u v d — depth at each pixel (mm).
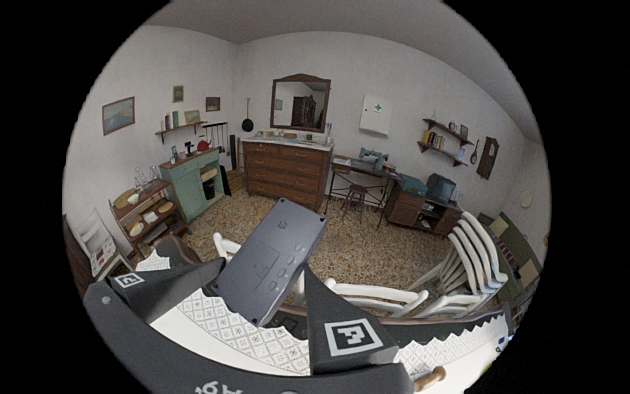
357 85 1442
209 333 228
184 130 1365
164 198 1247
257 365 191
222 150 2177
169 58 572
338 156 1959
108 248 416
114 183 591
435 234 1867
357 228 1885
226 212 1873
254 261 138
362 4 378
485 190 1323
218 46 1058
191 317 246
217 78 1443
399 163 1809
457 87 847
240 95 1885
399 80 1208
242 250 145
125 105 417
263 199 2244
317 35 1118
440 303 311
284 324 301
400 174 1741
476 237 438
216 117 1818
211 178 1976
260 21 781
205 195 1878
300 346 251
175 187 1226
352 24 785
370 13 489
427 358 159
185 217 1447
